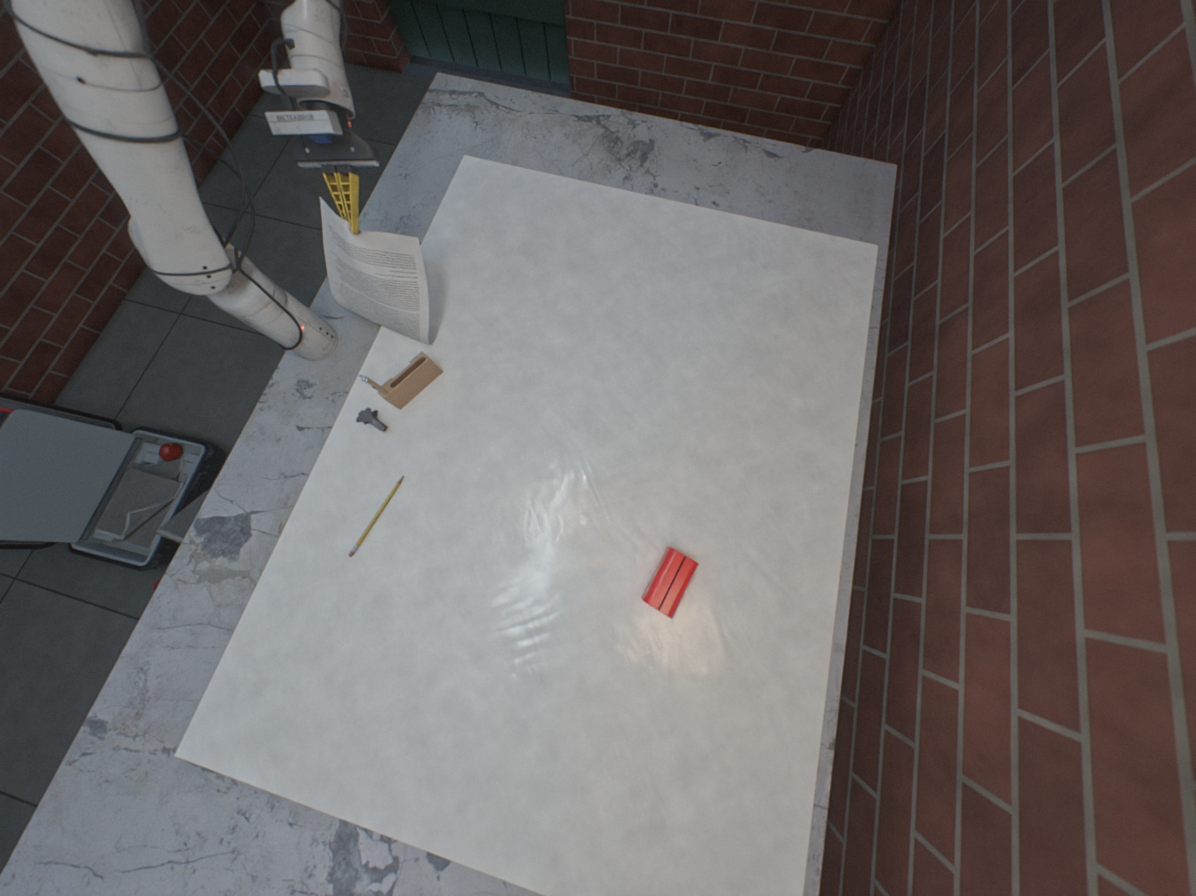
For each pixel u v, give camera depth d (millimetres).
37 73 1413
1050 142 652
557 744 652
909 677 655
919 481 743
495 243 920
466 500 761
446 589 718
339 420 807
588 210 942
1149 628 395
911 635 672
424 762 647
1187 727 355
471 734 657
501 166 981
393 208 951
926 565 679
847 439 786
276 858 616
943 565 646
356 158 605
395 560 732
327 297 886
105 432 1449
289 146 2029
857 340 844
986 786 502
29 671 1390
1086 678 432
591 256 907
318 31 543
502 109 1033
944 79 1008
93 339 1728
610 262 903
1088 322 523
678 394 815
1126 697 398
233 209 1924
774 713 661
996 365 644
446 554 734
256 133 2055
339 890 605
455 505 758
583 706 666
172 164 473
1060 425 525
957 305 763
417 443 792
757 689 671
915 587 690
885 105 1315
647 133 1006
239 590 722
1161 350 441
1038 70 715
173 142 465
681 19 1630
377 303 760
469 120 1024
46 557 1494
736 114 1911
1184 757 352
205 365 1702
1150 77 526
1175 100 490
